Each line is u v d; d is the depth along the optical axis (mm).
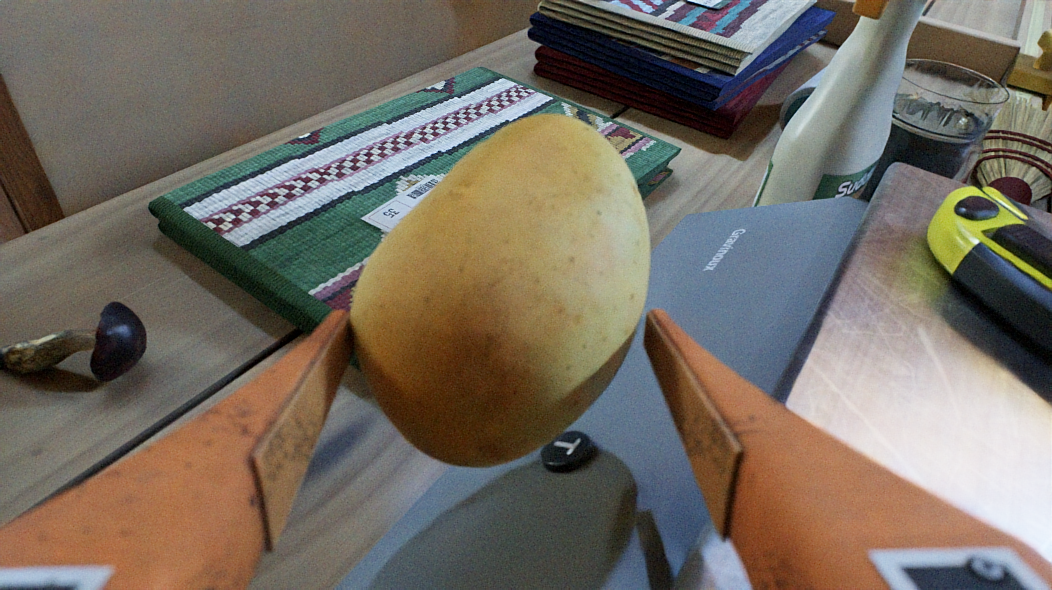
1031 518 166
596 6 543
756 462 101
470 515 206
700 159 516
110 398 290
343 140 430
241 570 97
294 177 391
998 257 224
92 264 353
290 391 122
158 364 307
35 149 1378
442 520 209
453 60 614
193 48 1586
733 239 324
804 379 194
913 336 215
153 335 320
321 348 142
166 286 346
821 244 287
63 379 295
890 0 325
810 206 327
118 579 75
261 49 1745
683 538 173
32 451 266
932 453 178
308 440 127
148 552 79
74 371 299
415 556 198
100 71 1432
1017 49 669
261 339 325
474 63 614
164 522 84
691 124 554
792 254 288
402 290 143
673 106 559
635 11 536
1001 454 180
